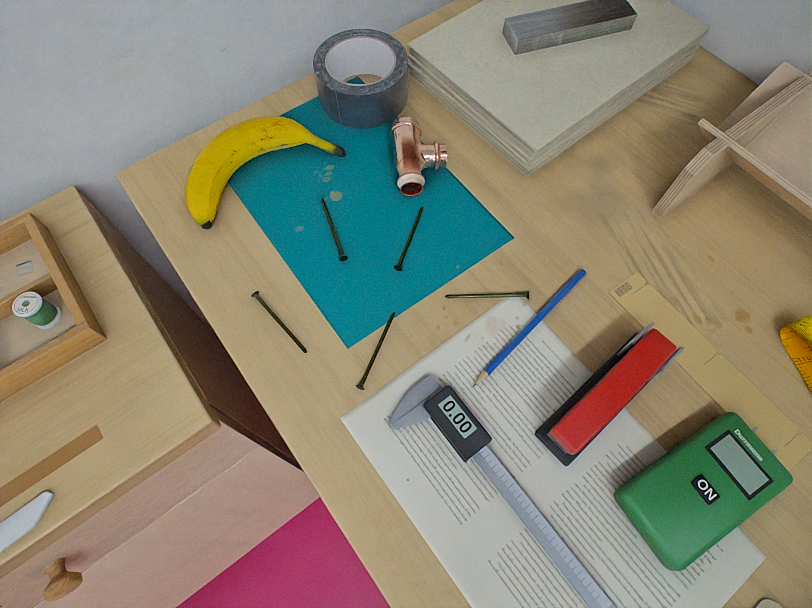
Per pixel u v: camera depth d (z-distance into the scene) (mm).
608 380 404
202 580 1040
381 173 558
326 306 488
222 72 587
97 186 596
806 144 503
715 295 493
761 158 524
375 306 488
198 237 522
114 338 474
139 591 780
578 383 455
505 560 394
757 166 453
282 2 568
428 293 494
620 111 597
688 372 458
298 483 917
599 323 480
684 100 605
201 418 442
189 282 500
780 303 489
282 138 550
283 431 437
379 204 540
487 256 512
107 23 475
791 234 523
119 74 516
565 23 565
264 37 587
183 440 435
